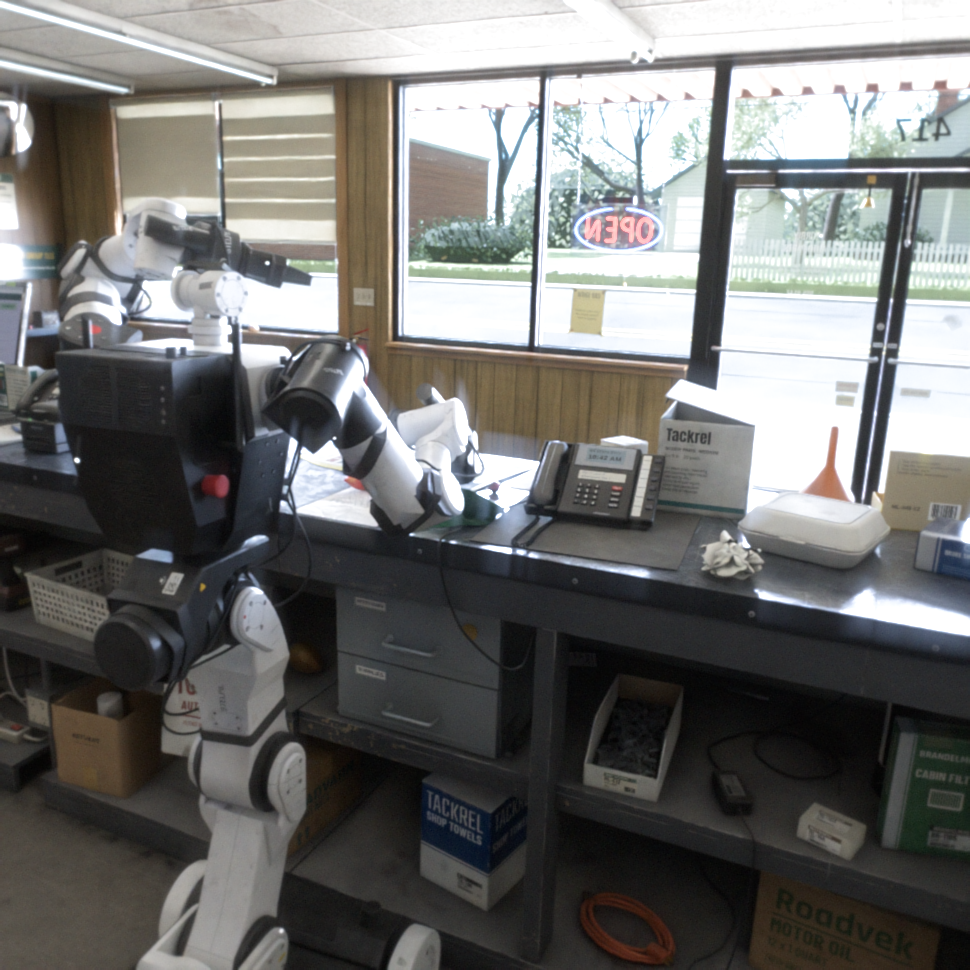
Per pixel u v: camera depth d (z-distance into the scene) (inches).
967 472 70.85
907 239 184.82
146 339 277.52
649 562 63.37
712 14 159.28
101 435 47.99
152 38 182.43
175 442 46.32
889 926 66.32
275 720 62.45
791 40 176.05
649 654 91.91
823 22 162.29
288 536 73.66
